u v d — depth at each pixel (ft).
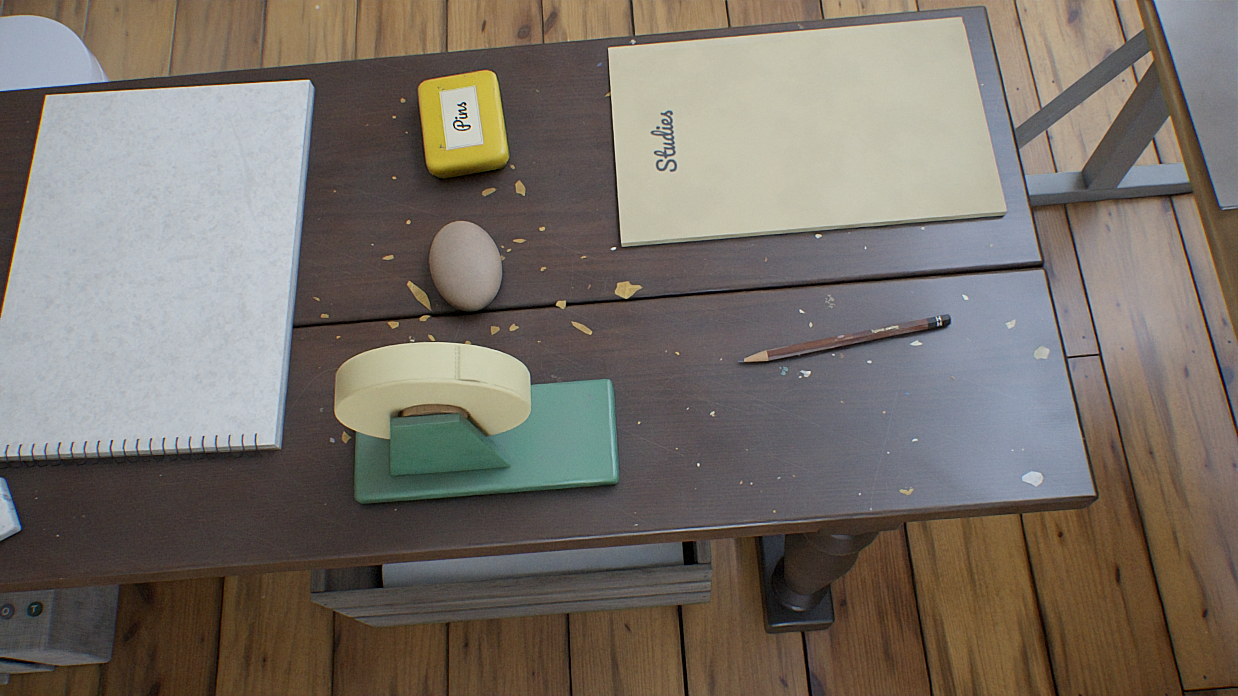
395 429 1.997
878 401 2.363
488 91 2.628
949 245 2.493
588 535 2.289
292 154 2.635
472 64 2.749
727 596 4.544
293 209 2.577
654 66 2.707
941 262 2.478
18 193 2.677
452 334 2.475
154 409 2.406
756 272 2.493
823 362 2.403
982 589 4.500
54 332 2.489
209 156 2.645
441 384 1.881
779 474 2.314
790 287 2.492
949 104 2.617
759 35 2.734
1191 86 3.291
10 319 2.508
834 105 2.633
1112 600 4.456
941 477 2.293
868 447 2.326
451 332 2.477
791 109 2.635
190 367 2.439
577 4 5.722
